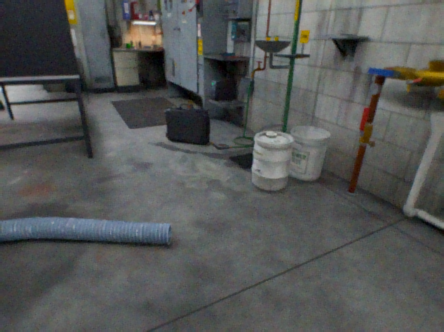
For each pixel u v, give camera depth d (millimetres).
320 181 2210
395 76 1571
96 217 1708
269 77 2850
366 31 1857
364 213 1820
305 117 2505
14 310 1125
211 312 1144
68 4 4708
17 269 1319
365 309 1173
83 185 2057
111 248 1467
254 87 3115
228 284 1276
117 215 1733
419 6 1560
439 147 1601
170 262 1390
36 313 1116
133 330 1064
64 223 1475
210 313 1140
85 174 2215
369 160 2015
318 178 2243
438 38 1509
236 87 3454
